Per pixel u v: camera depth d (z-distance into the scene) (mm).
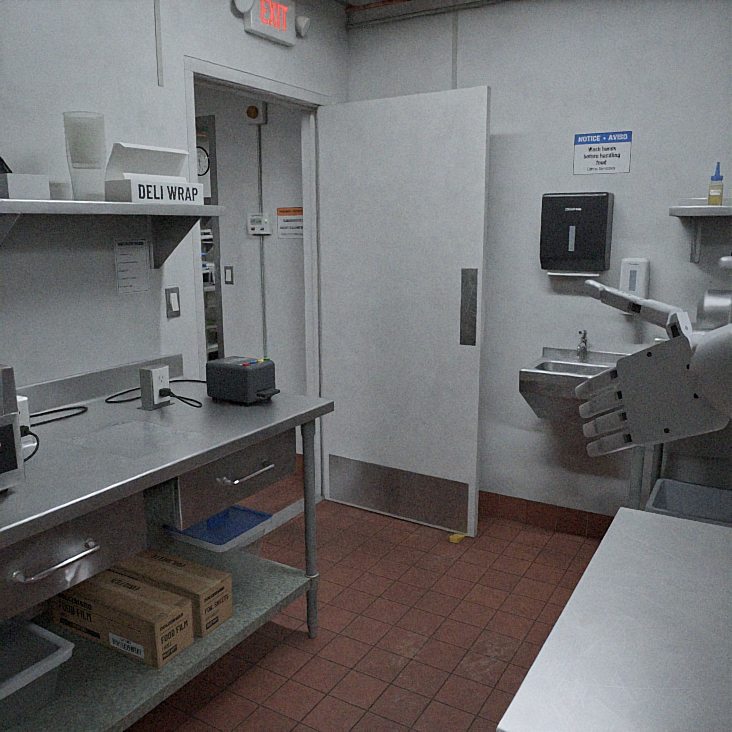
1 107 1967
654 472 2978
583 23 2883
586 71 2913
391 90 3401
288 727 2025
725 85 2653
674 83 2746
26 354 2123
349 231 3357
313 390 3715
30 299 2116
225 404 2269
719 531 1292
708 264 2803
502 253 3256
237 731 2008
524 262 3208
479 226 2978
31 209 1771
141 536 1688
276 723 2042
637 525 1324
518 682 2223
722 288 2792
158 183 2195
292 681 2237
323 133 3341
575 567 2985
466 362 3128
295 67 3129
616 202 2948
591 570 1151
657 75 2773
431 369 3237
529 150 3102
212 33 2659
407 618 2603
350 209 3331
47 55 2073
